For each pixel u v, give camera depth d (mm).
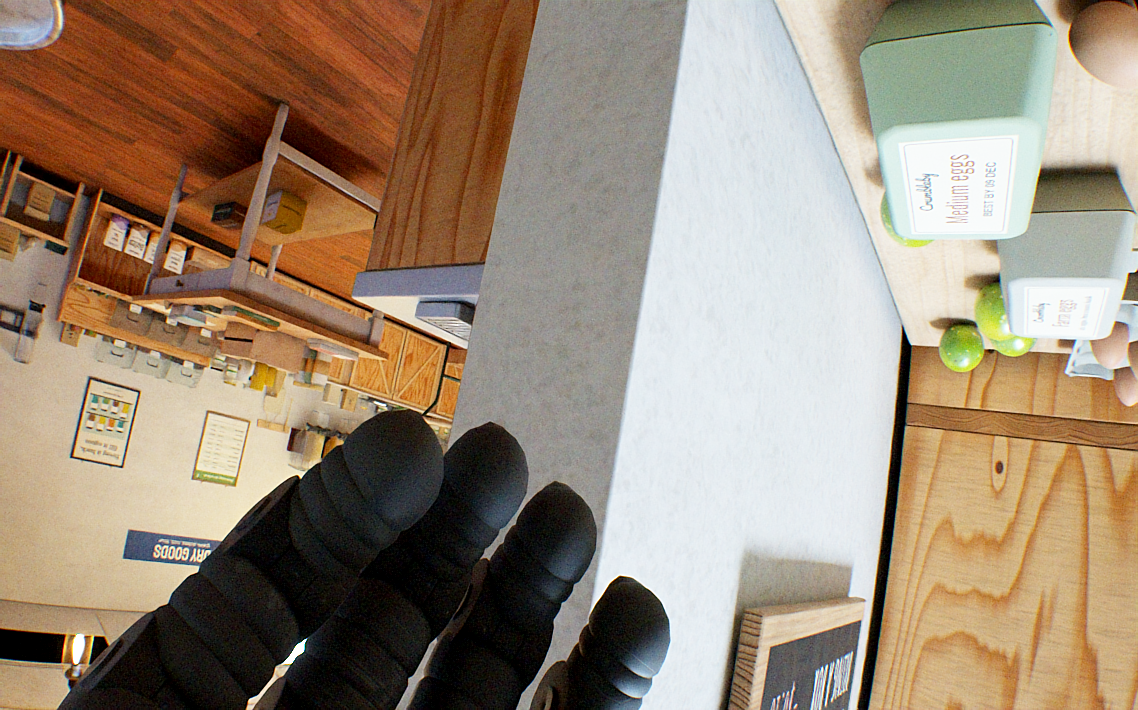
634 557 281
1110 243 363
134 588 5033
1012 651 687
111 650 52
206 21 1956
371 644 75
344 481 63
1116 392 667
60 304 4450
